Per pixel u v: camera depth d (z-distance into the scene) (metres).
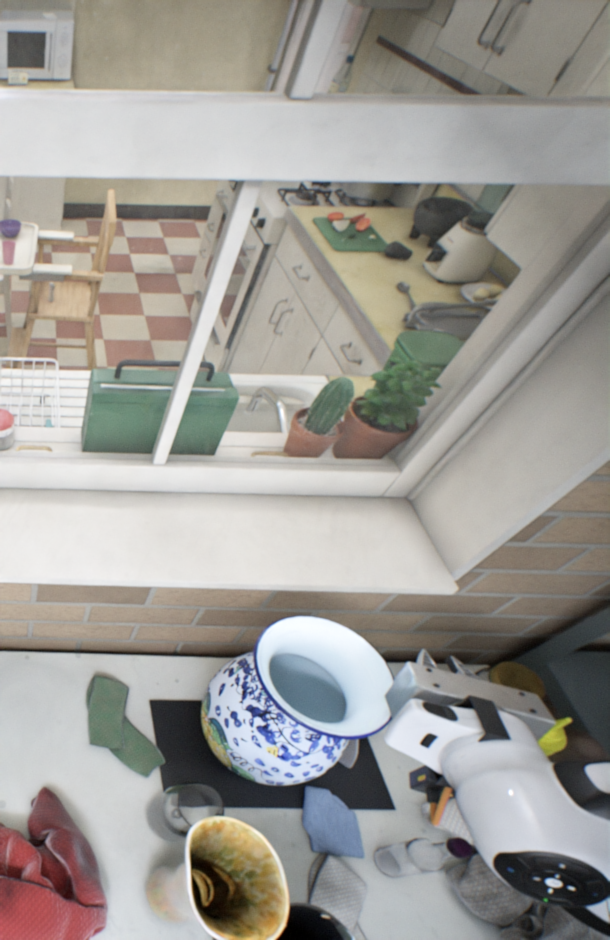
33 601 0.963
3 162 0.524
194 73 3.649
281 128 0.495
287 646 0.791
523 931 0.767
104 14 3.434
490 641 1.032
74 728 0.990
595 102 0.483
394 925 0.811
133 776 0.940
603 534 0.765
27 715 1.005
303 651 0.803
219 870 0.694
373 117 0.487
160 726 0.987
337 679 0.791
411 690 0.618
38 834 0.844
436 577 0.852
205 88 3.711
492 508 0.787
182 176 0.528
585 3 1.359
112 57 3.597
